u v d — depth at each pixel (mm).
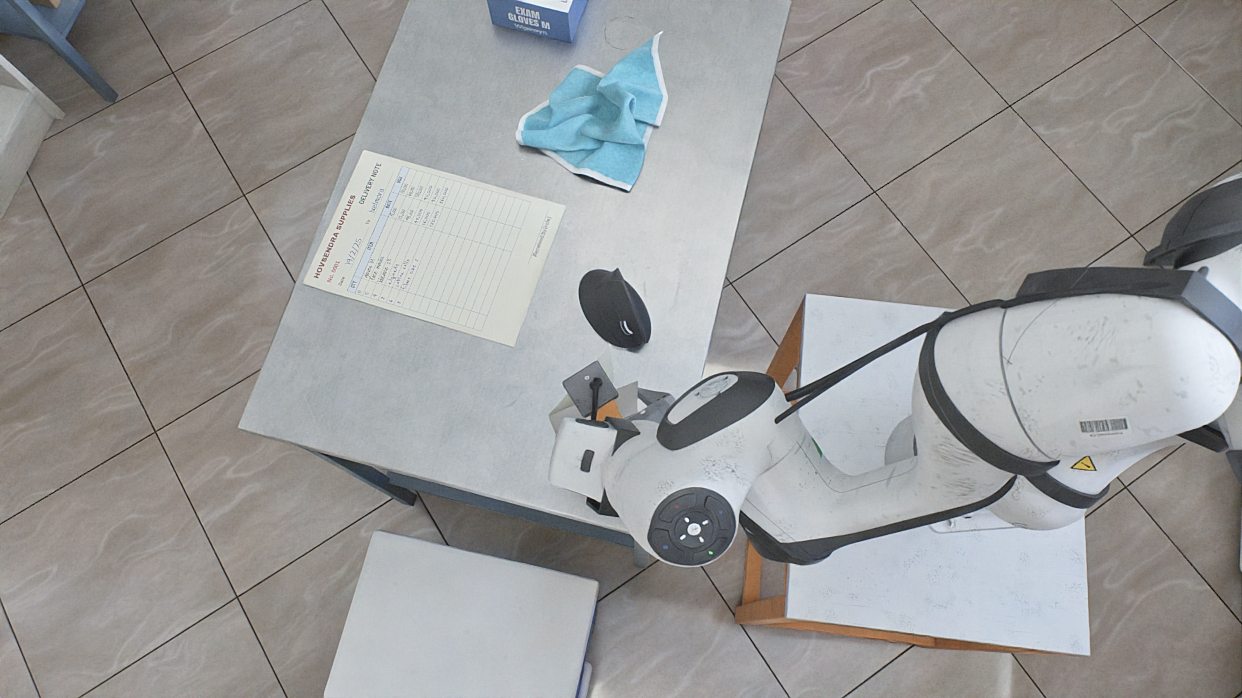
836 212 2024
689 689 1708
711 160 1218
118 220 2060
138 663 1747
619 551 1794
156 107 2156
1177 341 498
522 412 1110
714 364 1915
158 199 2075
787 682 1708
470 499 1620
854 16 2195
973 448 584
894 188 2040
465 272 1170
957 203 2024
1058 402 536
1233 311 505
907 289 1960
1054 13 2183
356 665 1454
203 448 1882
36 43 2224
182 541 1821
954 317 610
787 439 742
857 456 1198
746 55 1270
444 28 1297
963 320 605
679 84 1258
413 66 1277
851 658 1719
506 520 1819
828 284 1968
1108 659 1708
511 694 1434
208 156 2109
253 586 1790
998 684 1698
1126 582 1753
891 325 1257
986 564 1150
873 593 1141
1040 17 2180
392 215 1199
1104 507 1800
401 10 2230
